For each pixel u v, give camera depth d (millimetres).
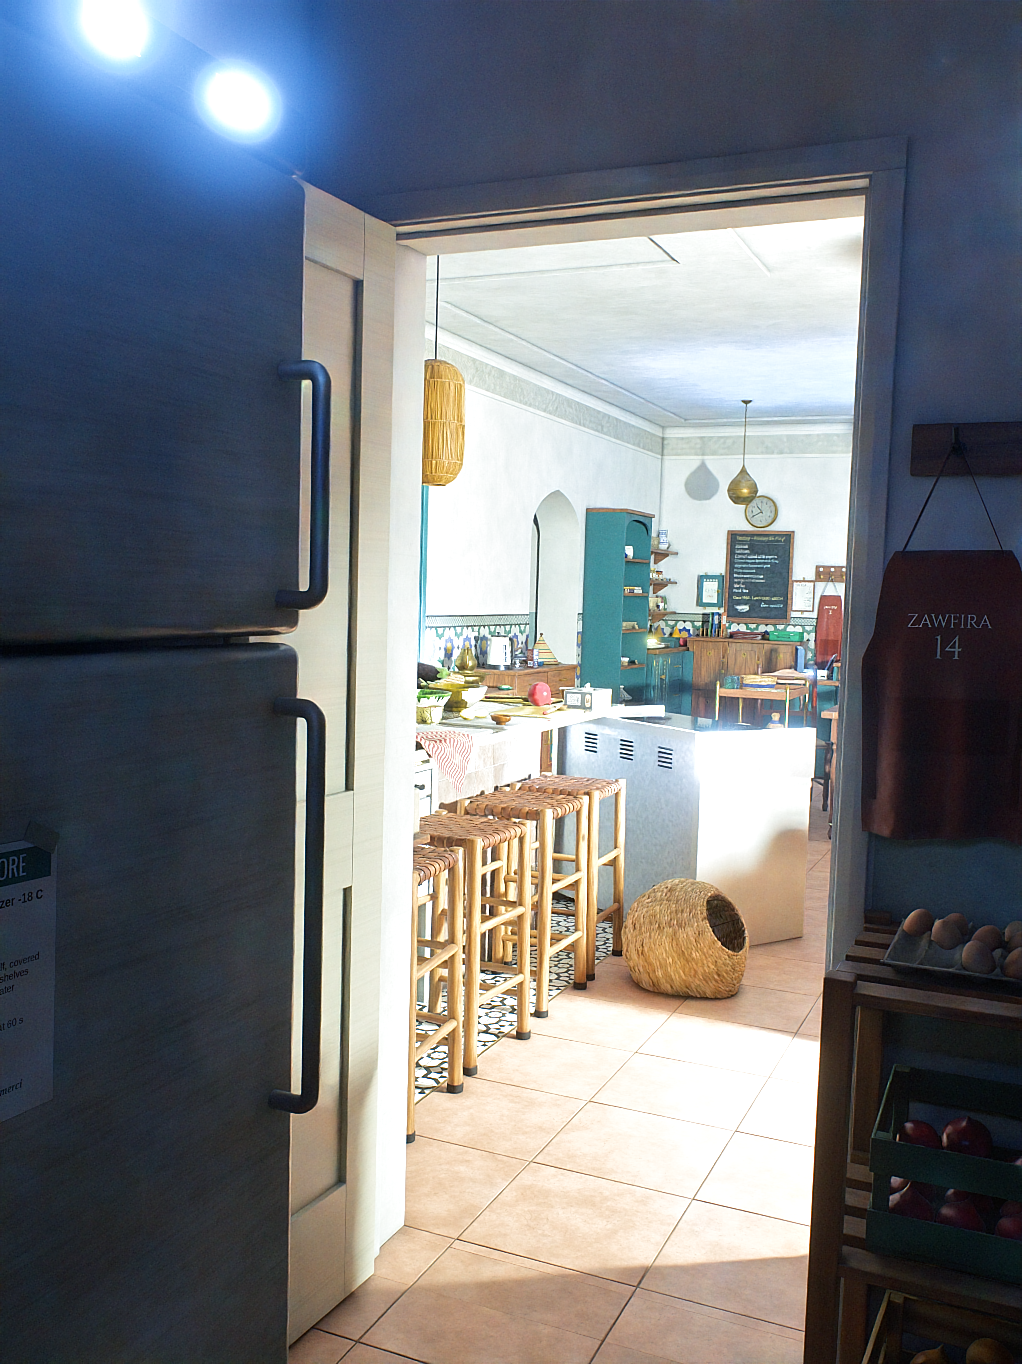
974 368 1934
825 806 8096
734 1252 2627
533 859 4945
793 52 2013
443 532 7776
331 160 2370
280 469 1204
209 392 1098
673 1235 2689
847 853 2049
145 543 1034
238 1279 1224
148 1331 1101
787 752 4933
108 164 968
